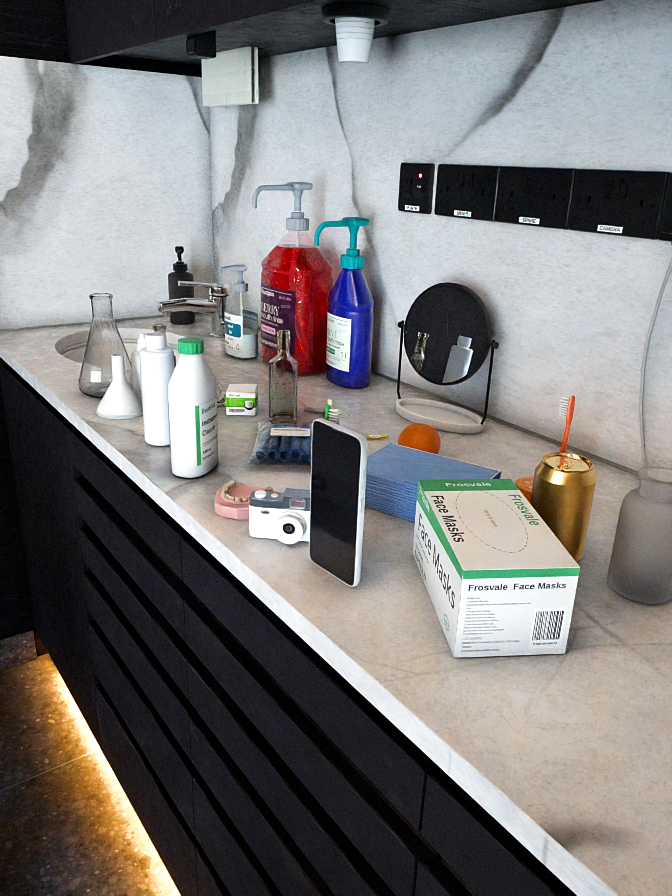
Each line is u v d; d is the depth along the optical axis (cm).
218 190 194.5
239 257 192.0
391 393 141.4
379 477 91.2
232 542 84.3
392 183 138.9
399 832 71.0
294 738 82.4
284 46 148.6
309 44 144.9
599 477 106.1
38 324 182.2
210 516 90.2
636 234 99.8
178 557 102.0
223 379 146.2
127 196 185.2
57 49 166.7
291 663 79.6
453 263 129.8
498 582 63.3
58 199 175.9
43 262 178.3
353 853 80.4
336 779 76.1
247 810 98.5
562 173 107.4
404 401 132.4
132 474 105.3
